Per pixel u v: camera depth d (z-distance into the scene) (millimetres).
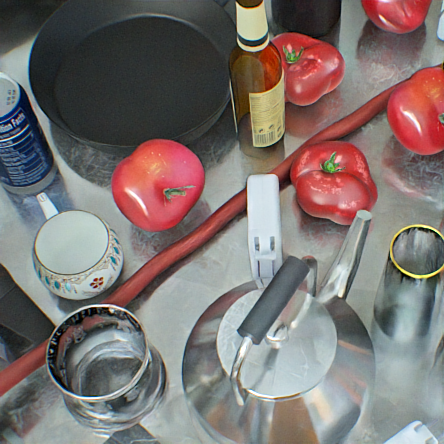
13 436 845
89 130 991
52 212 889
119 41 1045
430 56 1046
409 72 1036
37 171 944
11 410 856
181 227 944
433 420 857
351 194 904
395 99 931
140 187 876
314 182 907
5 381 810
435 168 980
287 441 762
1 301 790
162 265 907
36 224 944
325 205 907
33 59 986
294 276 691
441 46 1053
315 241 939
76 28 1036
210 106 1007
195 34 1051
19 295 805
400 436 768
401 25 1006
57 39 1020
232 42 1013
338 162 922
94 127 993
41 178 956
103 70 1027
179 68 1030
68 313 900
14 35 1033
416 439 766
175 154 895
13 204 954
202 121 998
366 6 1009
